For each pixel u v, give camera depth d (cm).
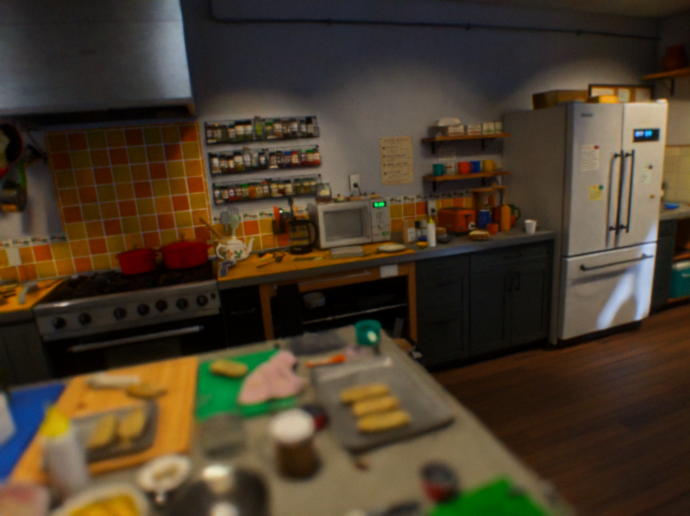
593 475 188.5
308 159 290.2
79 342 216.2
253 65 272.4
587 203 283.9
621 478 184.8
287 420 79.7
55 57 188.3
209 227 272.4
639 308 322.4
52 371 213.3
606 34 346.7
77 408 102.3
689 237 367.5
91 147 252.6
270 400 102.7
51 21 184.8
